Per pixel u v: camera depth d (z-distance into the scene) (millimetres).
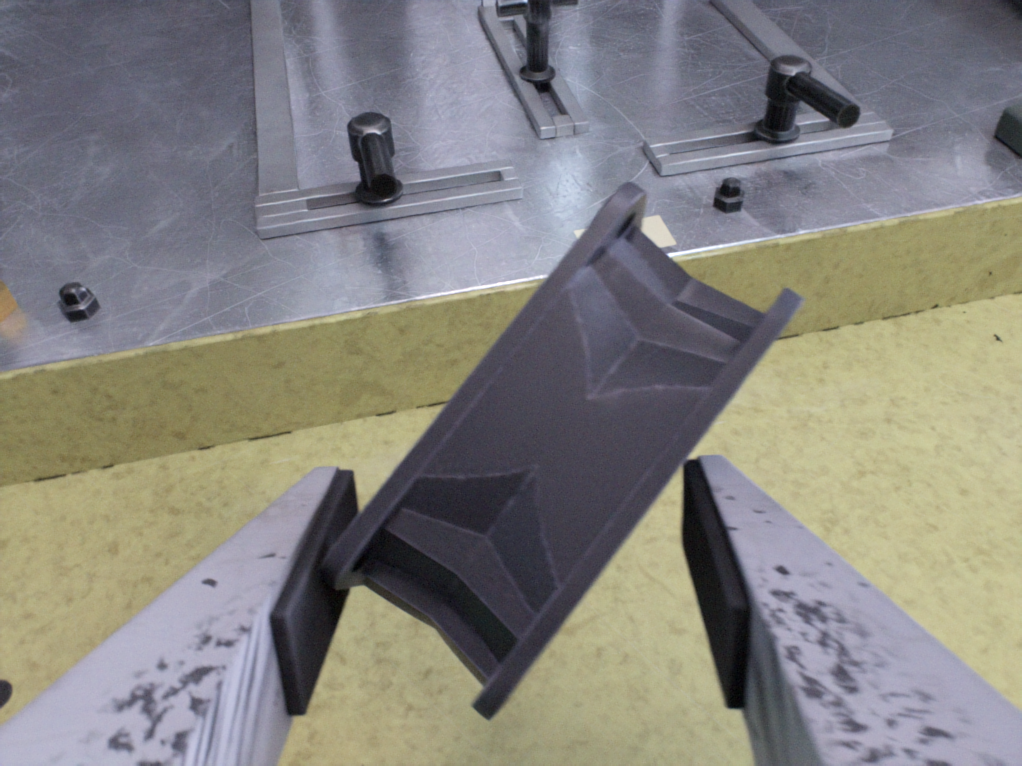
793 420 373
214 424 361
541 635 90
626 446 93
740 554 89
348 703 289
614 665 296
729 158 403
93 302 340
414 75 479
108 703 72
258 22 518
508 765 274
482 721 284
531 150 420
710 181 398
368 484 354
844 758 62
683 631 304
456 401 95
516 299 351
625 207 98
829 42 495
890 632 76
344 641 305
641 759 274
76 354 326
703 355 97
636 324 99
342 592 107
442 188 399
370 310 339
